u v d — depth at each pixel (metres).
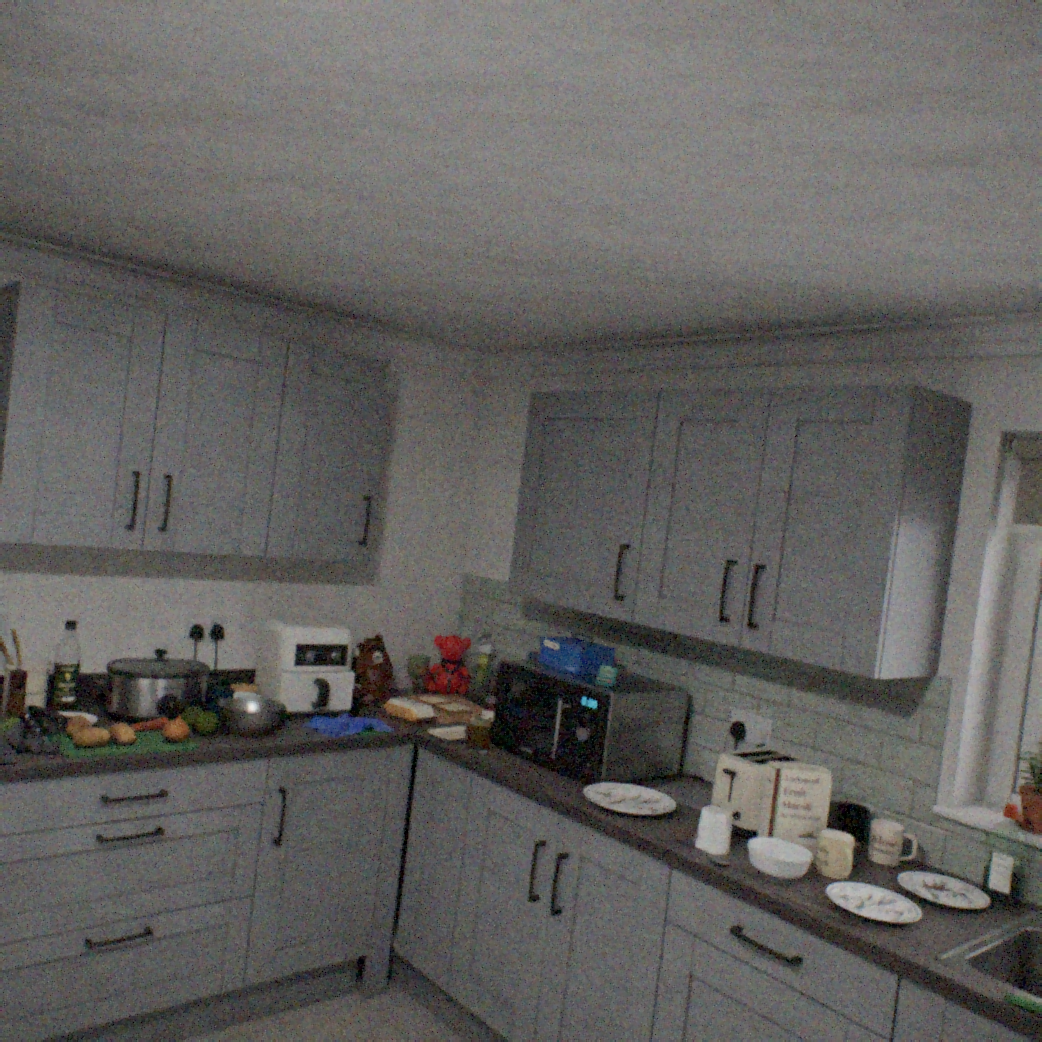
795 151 1.523
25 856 2.498
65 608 3.070
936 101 1.301
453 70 1.375
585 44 1.253
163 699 2.960
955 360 2.549
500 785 2.922
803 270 2.197
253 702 3.094
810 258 2.096
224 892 2.870
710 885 2.312
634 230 2.039
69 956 2.597
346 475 3.327
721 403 2.725
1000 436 2.448
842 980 2.040
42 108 1.730
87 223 2.554
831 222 1.843
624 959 2.514
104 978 2.674
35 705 2.710
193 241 2.614
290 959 3.039
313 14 1.260
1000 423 2.449
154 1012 2.831
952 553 2.514
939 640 2.514
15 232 2.767
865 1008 1.998
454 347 3.850
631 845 2.483
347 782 3.124
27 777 2.462
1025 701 2.558
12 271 2.881
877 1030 1.975
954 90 1.265
